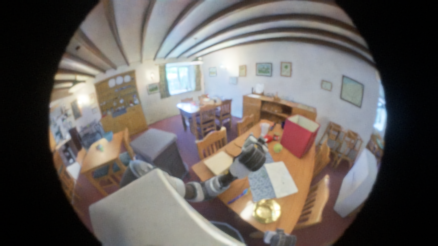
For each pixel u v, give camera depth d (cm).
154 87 290.9
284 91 195.2
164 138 100.0
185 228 6.1
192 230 6.0
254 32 131.0
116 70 179.0
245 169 29.2
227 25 117.0
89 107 136.6
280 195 42.4
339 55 59.3
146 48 153.1
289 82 178.3
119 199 6.8
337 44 44.4
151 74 269.0
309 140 55.1
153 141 94.6
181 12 68.8
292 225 22.6
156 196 9.3
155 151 80.3
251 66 235.9
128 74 213.1
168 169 95.1
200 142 84.9
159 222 6.1
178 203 8.9
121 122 212.1
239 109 322.8
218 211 88.4
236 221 74.7
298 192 39.9
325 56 89.0
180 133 255.8
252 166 26.9
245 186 53.4
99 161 56.3
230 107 241.2
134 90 245.5
